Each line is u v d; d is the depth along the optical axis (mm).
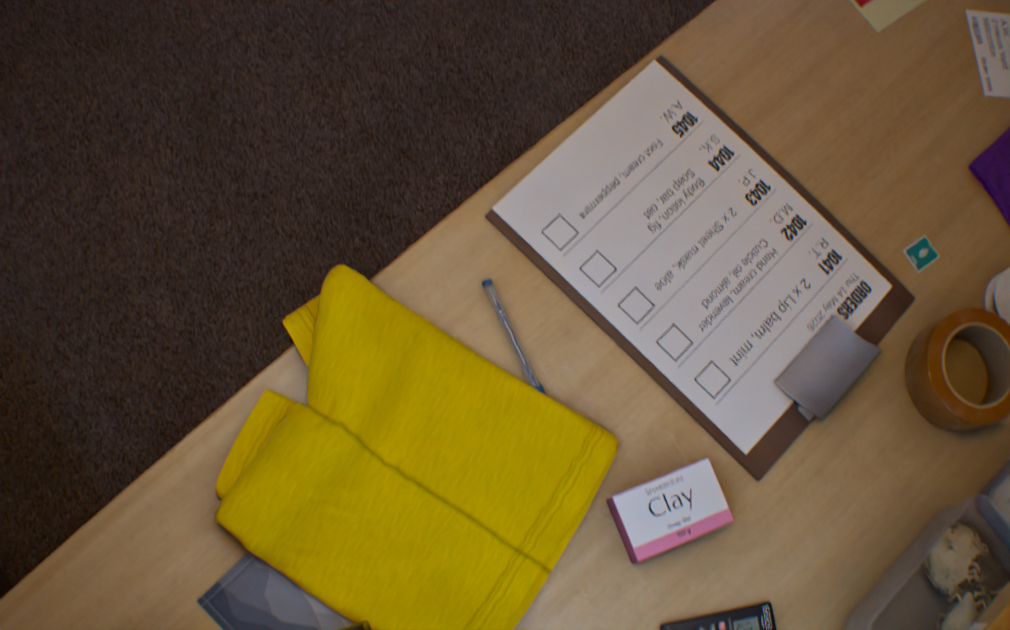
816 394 917
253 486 838
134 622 840
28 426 1727
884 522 908
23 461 1712
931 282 964
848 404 930
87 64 1885
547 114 1928
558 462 882
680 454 908
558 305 930
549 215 945
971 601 837
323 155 1877
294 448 845
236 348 1787
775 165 974
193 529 862
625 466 903
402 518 865
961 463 926
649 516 866
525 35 1962
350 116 1898
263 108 1889
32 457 1715
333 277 887
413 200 1871
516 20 1968
